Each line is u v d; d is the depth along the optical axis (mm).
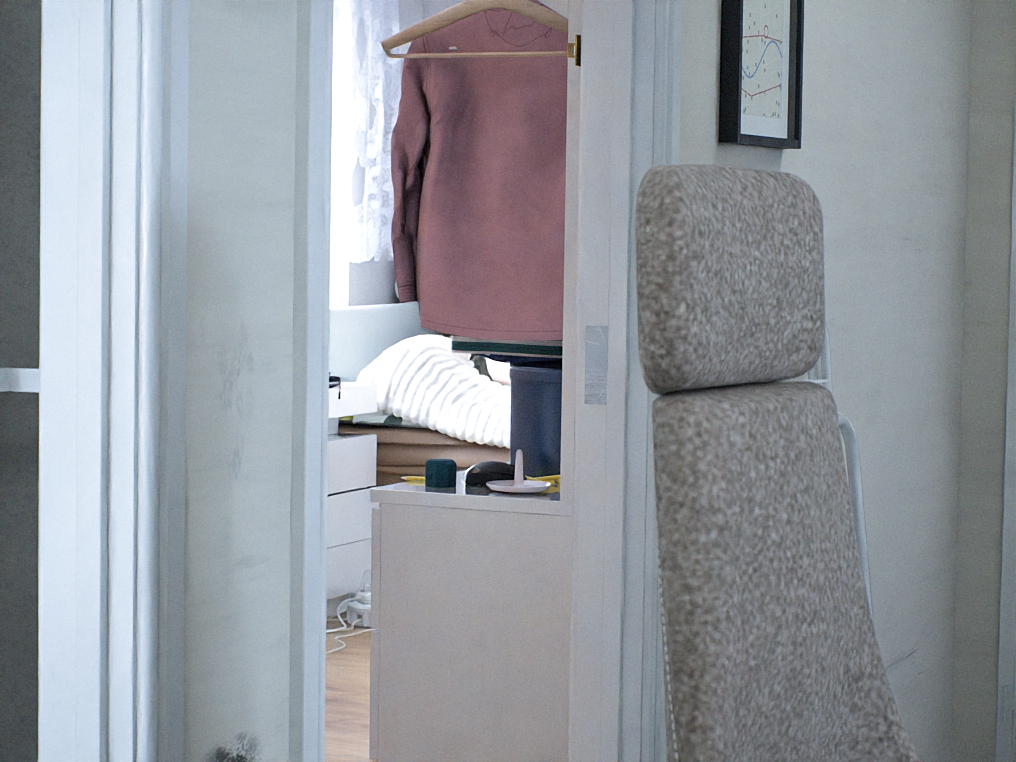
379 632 3945
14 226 2543
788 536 2050
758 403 2035
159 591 2374
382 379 7704
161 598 2374
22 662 2566
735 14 3707
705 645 1957
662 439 1986
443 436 7618
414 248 4093
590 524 3558
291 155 2586
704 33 3659
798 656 2064
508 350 4234
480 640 3868
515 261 4007
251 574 2548
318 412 2625
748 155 3854
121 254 2337
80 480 2354
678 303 1977
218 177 2458
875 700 2215
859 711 2201
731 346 2055
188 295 2418
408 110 4062
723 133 3725
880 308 4531
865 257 4433
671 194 1977
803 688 2076
